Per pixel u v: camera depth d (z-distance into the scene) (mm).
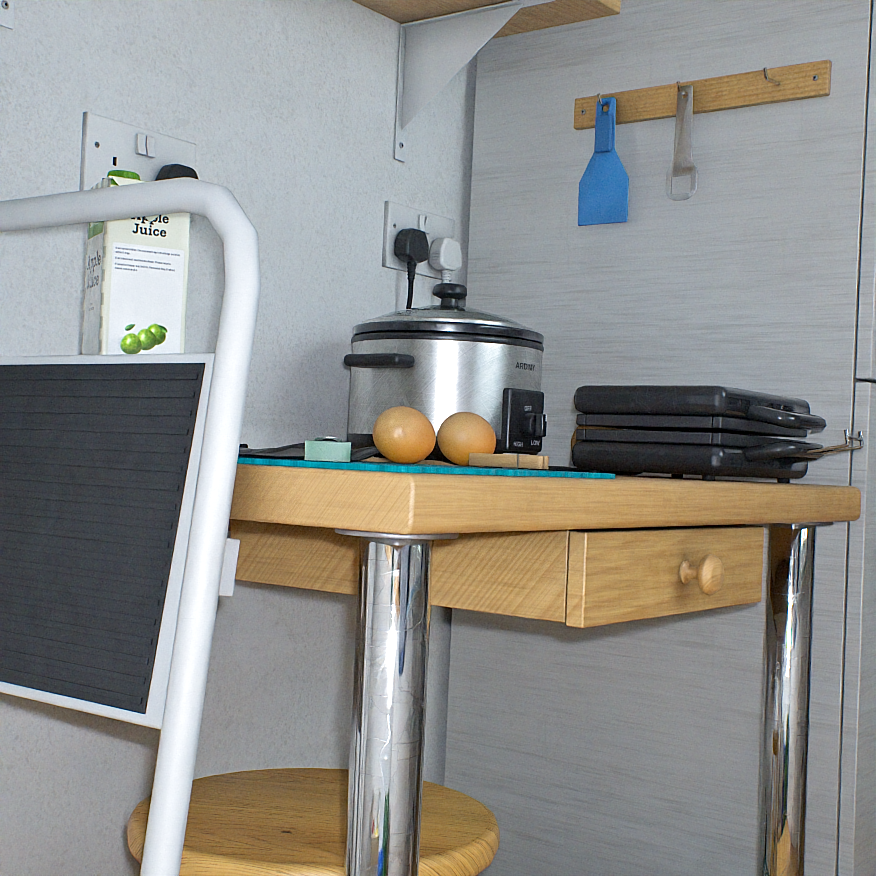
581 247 1716
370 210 1687
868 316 1486
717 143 1605
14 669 953
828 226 1517
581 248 1715
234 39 1489
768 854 1406
